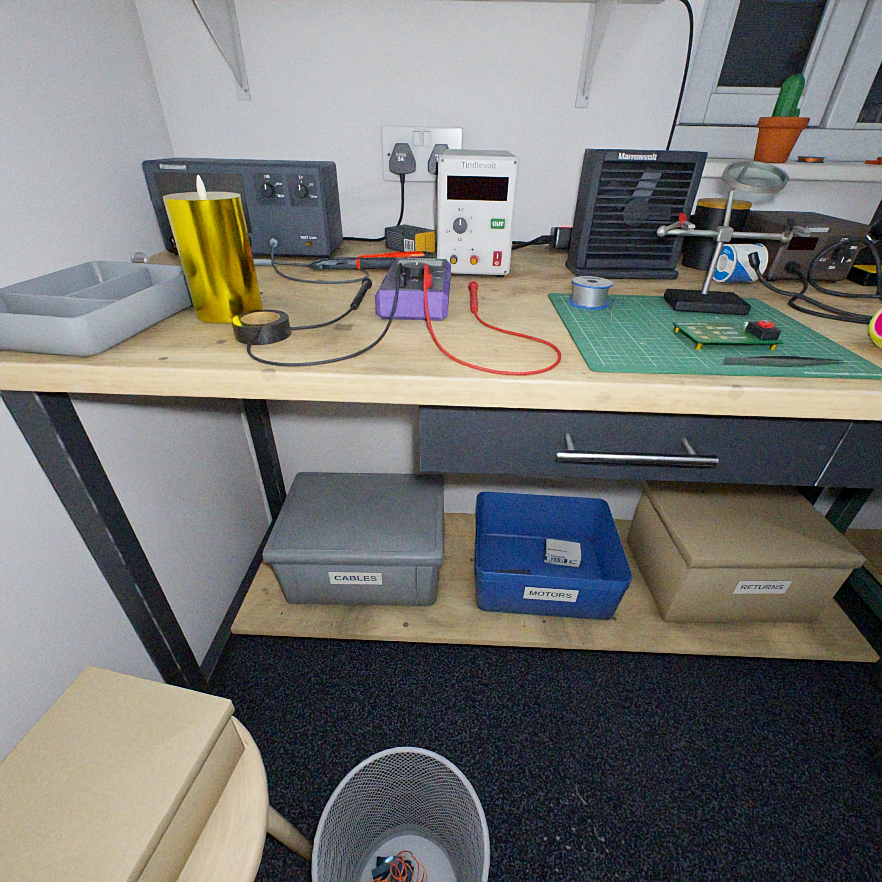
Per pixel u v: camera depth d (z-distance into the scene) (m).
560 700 1.077
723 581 0.952
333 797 0.678
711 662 1.162
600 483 1.290
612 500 1.322
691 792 0.931
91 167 0.692
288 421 1.214
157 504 0.876
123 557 0.659
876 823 0.895
